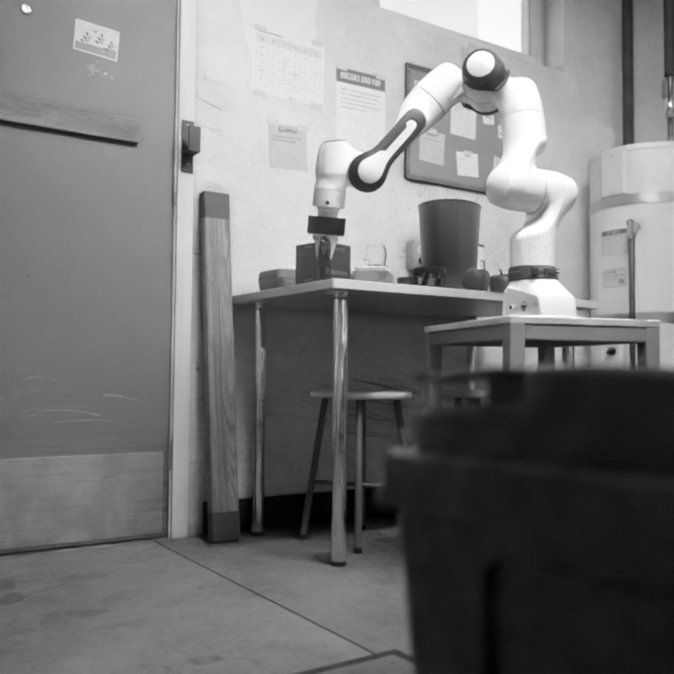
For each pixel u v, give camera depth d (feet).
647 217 10.071
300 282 7.508
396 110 9.668
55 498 7.340
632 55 11.100
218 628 5.158
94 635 4.999
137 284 7.834
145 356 7.855
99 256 7.638
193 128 7.950
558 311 6.151
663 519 1.381
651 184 10.069
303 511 8.753
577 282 11.366
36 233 7.326
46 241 7.373
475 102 6.911
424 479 1.784
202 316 8.193
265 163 8.654
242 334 8.437
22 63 7.306
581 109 11.532
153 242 7.938
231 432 7.919
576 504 1.505
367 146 9.409
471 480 1.688
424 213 8.279
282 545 7.652
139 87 7.909
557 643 1.650
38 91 7.376
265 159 8.655
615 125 11.944
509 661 1.739
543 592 1.673
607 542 1.456
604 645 1.572
